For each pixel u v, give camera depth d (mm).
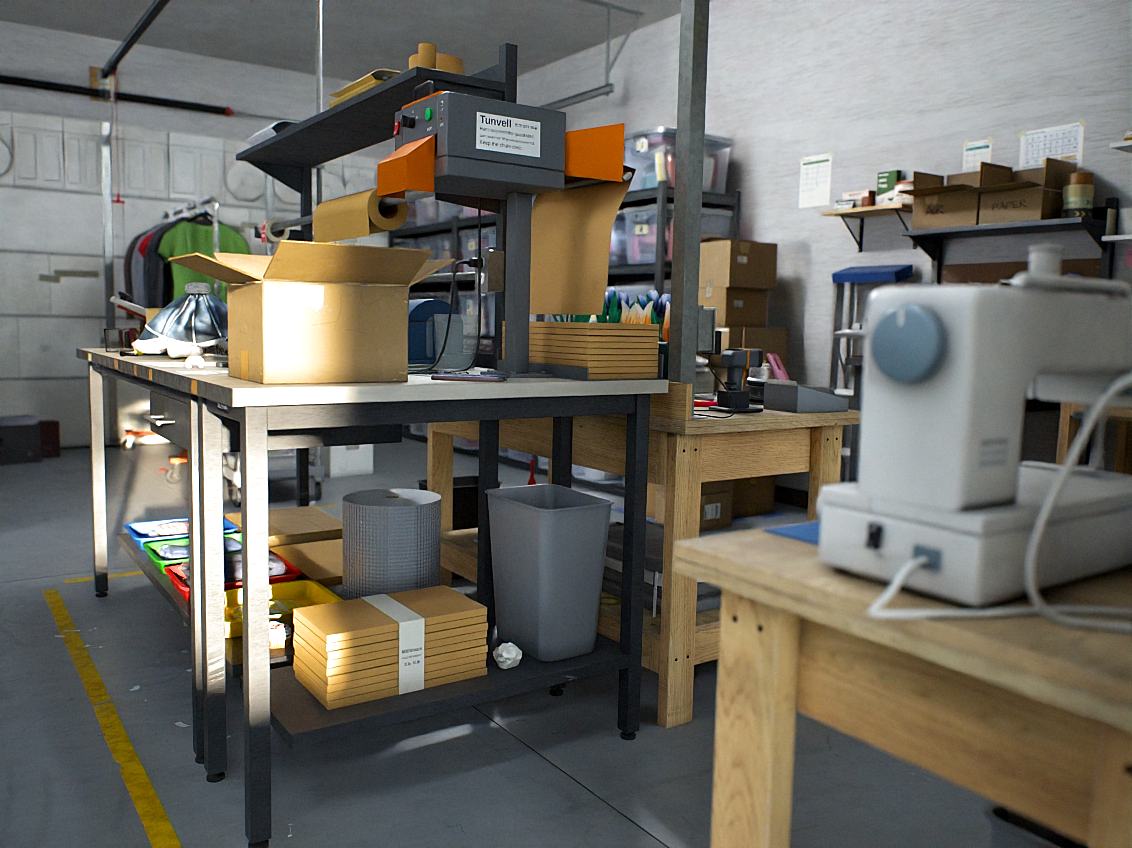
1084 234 3998
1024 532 855
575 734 2335
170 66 7154
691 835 1884
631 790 2061
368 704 1956
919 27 4612
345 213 2726
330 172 7894
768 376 2741
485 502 2496
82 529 4410
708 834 1890
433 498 2673
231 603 2566
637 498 2242
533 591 2214
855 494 925
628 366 2174
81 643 2893
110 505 4973
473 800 2002
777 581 948
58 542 4152
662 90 6208
